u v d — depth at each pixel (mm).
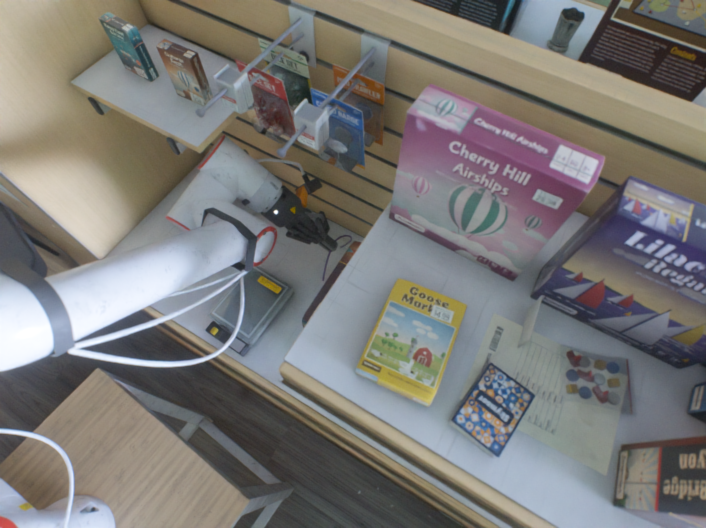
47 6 645
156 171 1009
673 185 513
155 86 723
